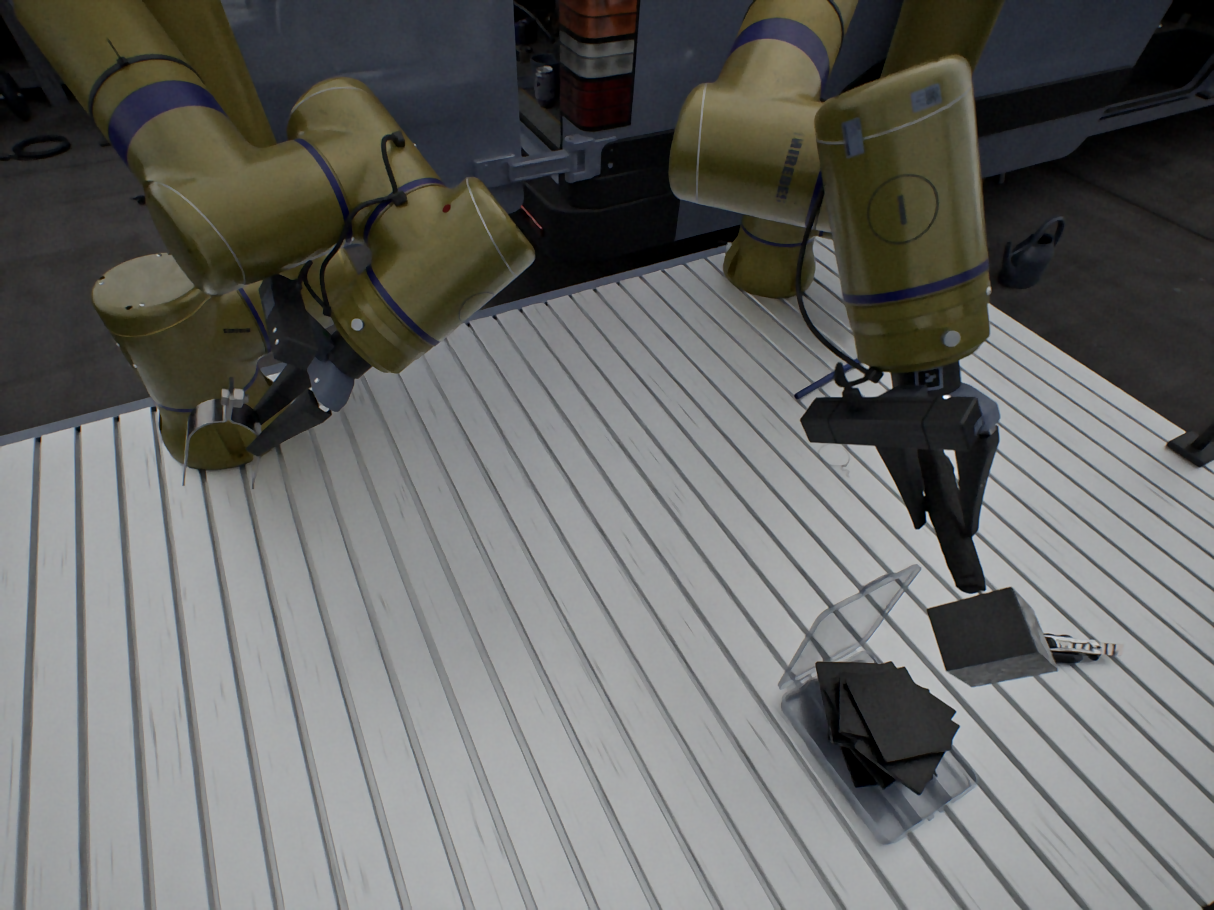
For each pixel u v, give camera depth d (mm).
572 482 1071
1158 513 1059
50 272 2701
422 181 633
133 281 913
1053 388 1259
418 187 628
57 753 778
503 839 740
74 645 866
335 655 878
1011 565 992
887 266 465
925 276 459
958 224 447
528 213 2189
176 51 595
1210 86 3164
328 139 613
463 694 835
